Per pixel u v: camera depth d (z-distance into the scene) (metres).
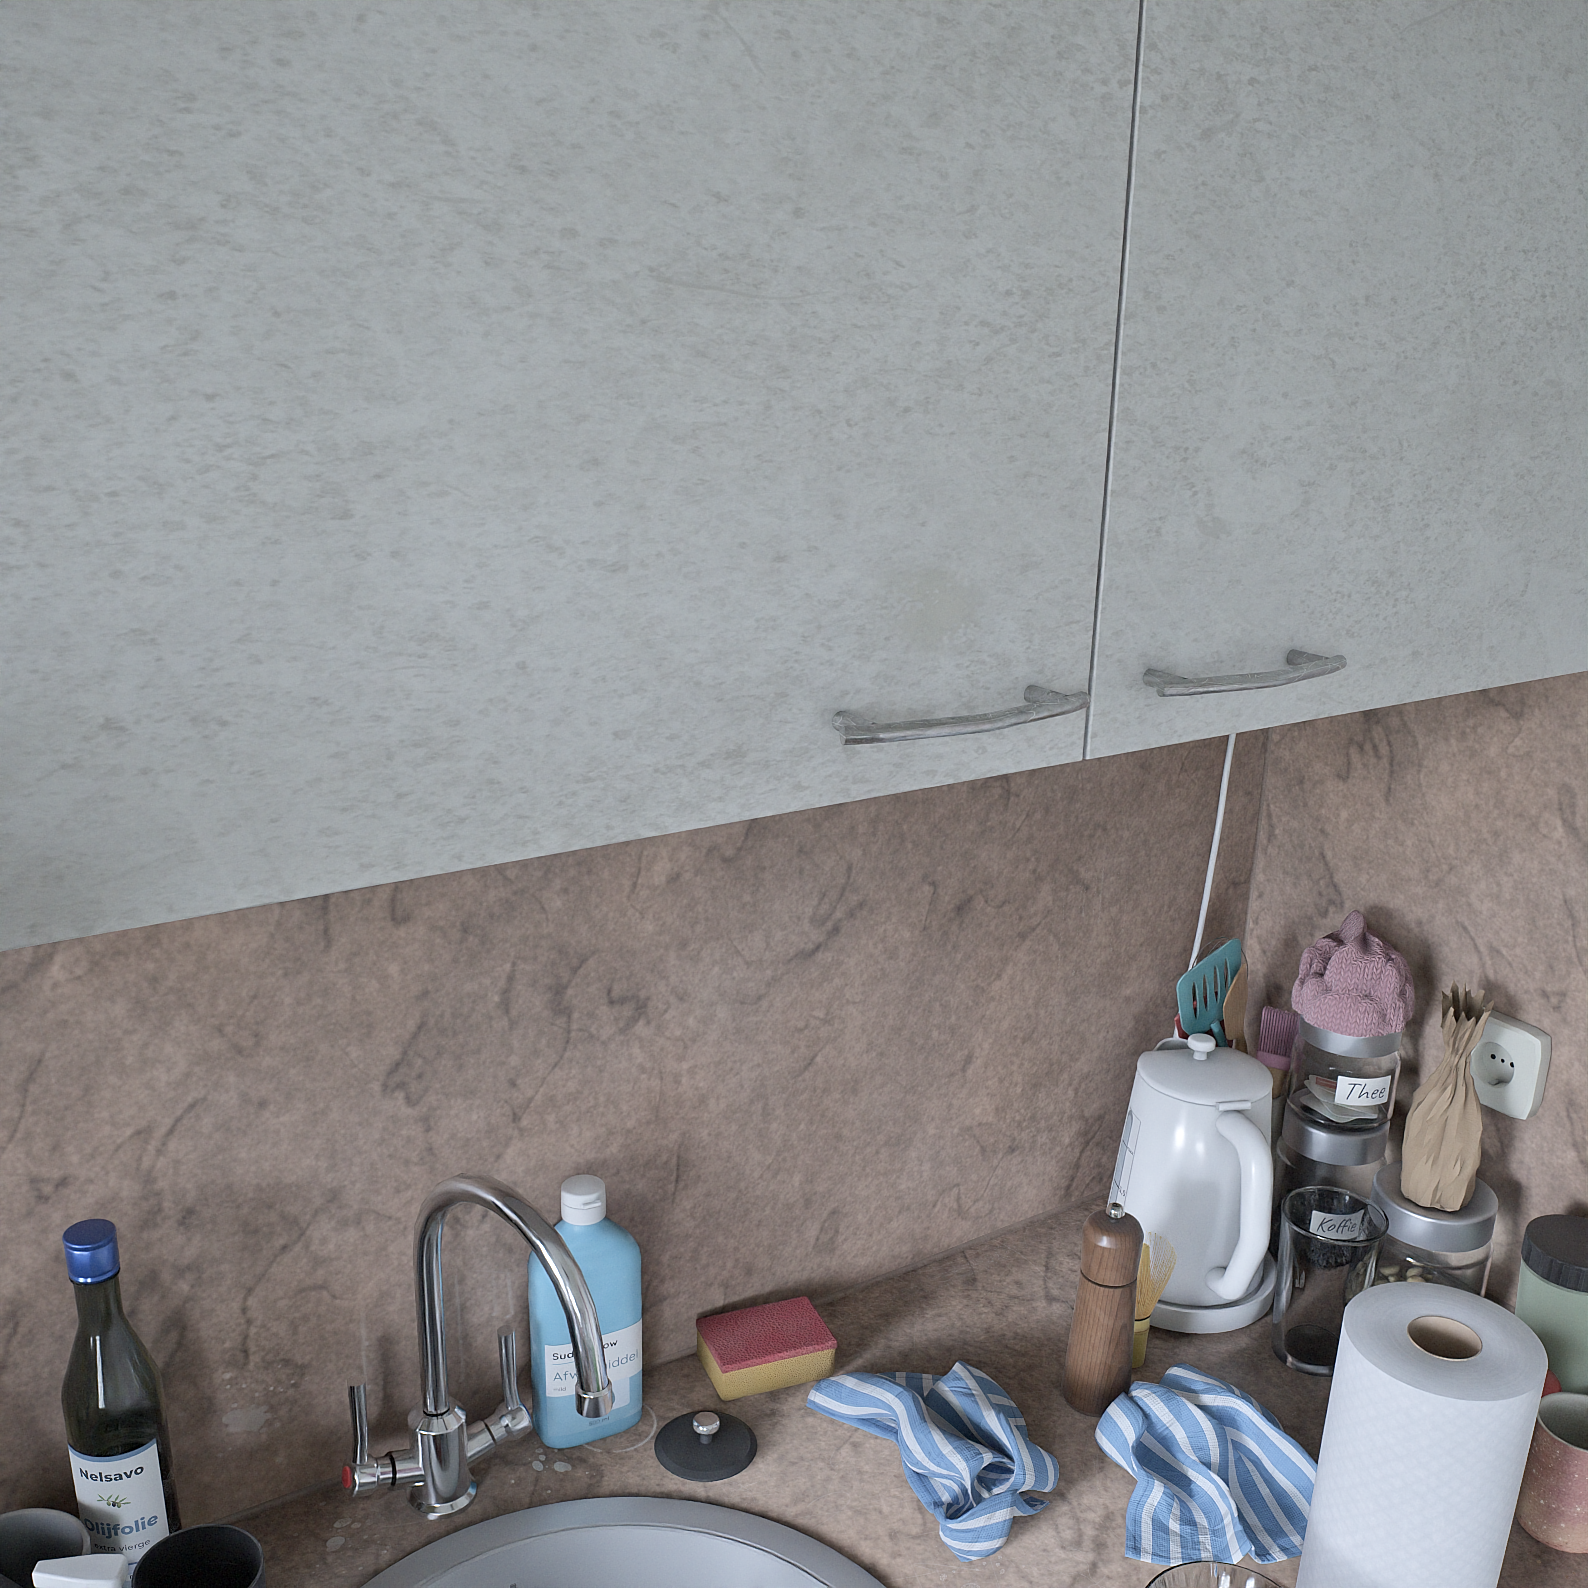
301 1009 1.032
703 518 0.713
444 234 0.614
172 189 0.554
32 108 0.522
